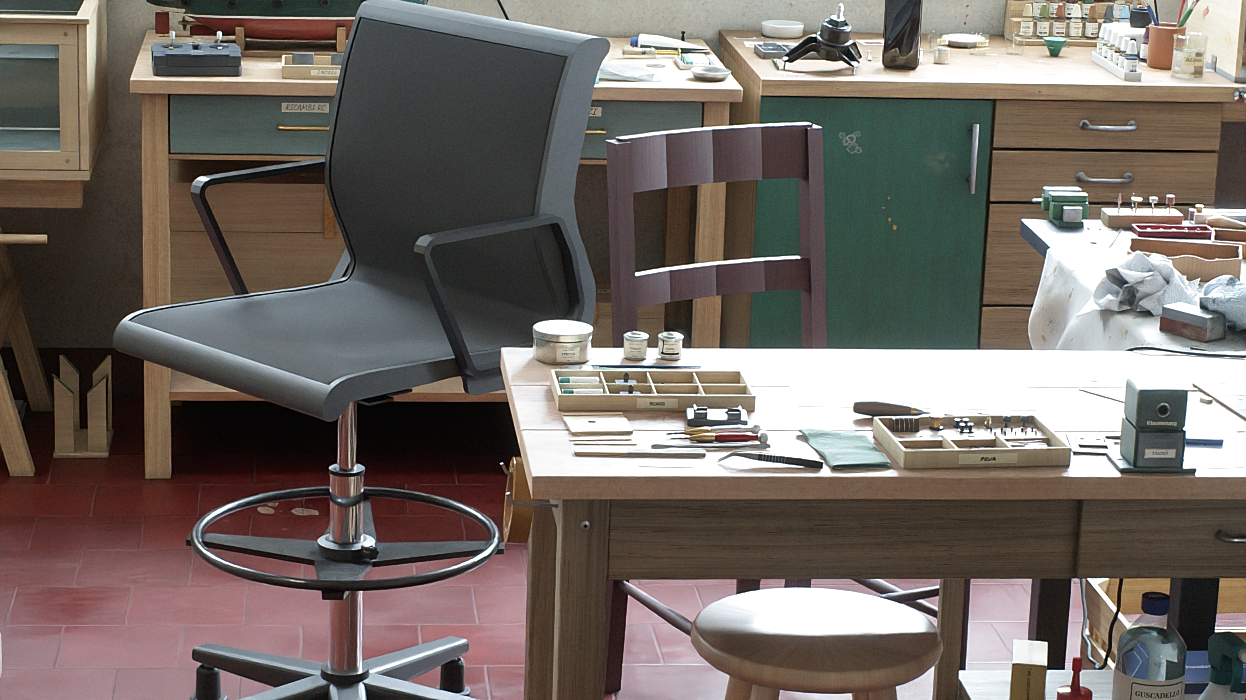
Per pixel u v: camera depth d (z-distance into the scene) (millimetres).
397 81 4398
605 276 6318
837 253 5829
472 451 6074
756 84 5770
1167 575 3456
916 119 5775
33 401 6246
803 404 3614
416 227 4394
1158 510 3434
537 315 4300
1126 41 5862
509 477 3630
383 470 5926
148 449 5805
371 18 4466
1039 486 3358
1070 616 5220
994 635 5113
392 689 4398
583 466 3336
